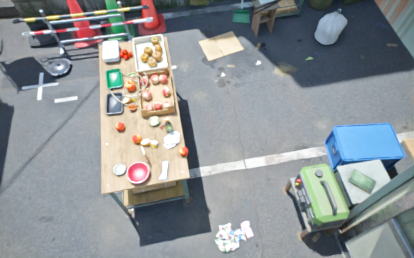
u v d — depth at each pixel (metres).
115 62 3.230
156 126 2.844
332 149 3.431
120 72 3.129
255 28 4.416
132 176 2.599
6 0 4.662
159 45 3.223
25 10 4.456
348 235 2.878
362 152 3.222
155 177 2.599
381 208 2.394
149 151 2.719
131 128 2.837
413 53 1.074
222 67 4.218
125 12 4.739
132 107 2.903
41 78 4.149
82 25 4.258
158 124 2.855
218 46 4.399
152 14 4.382
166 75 3.123
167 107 2.878
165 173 2.594
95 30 4.554
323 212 2.644
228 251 3.036
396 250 2.265
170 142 2.734
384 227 2.342
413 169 1.992
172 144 2.727
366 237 2.607
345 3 4.761
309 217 2.843
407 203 2.039
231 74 4.159
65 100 3.971
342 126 3.370
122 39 4.480
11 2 4.644
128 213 3.171
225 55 4.324
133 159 2.683
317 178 2.792
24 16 4.529
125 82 3.100
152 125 2.832
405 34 1.095
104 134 2.809
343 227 3.074
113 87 3.033
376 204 2.466
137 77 3.130
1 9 4.624
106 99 2.963
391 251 2.322
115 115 2.908
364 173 2.885
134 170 2.625
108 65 3.210
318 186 2.756
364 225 2.580
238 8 4.790
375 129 3.353
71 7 4.056
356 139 3.296
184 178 2.597
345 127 3.369
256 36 4.476
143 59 3.177
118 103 2.971
